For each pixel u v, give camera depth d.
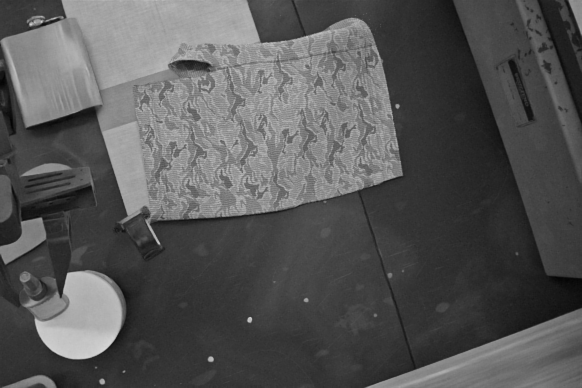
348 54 0.730
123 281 0.744
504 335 0.745
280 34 0.756
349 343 0.744
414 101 0.754
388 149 0.748
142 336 0.742
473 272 0.747
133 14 0.751
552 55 0.615
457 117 0.754
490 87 0.723
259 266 0.746
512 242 0.749
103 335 0.672
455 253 0.748
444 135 0.753
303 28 0.757
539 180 0.684
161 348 0.742
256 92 0.722
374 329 0.744
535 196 0.702
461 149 0.752
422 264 0.747
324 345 0.743
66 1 0.751
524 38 0.627
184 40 0.751
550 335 0.326
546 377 0.325
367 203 0.749
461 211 0.750
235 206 0.742
